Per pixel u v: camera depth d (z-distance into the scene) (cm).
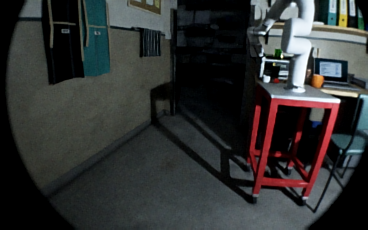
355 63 144.8
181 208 96.9
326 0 127.1
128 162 137.7
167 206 97.9
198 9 500.3
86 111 121.4
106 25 123.6
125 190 108.0
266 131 87.8
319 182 113.0
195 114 247.2
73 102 110.4
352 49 143.6
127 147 159.3
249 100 194.0
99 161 135.4
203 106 282.5
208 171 131.3
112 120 148.5
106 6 127.1
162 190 110.6
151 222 86.2
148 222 86.0
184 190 111.5
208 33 494.6
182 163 140.2
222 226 85.0
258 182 95.6
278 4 96.8
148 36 172.8
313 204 93.4
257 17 172.8
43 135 90.9
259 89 111.3
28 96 81.3
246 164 133.7
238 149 162.4
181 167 135.2
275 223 84.2
